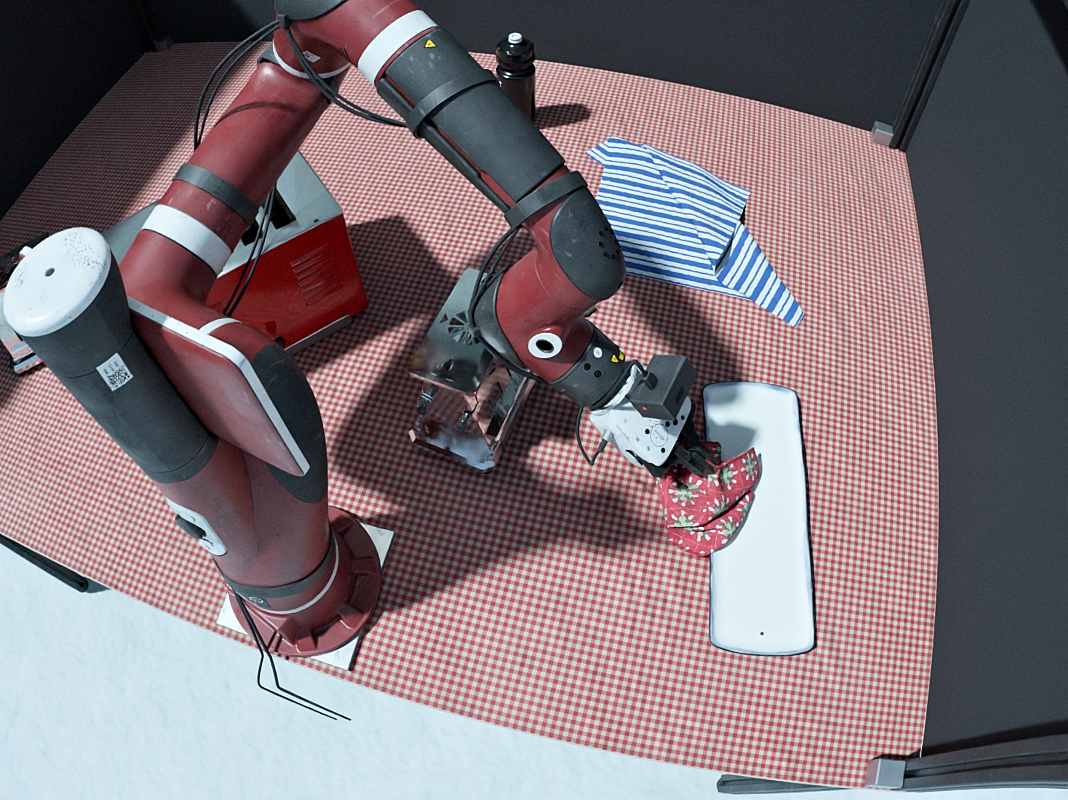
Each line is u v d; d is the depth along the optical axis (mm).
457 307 885
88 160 1356
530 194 648
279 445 480
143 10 1466
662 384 767
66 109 1375
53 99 1322
